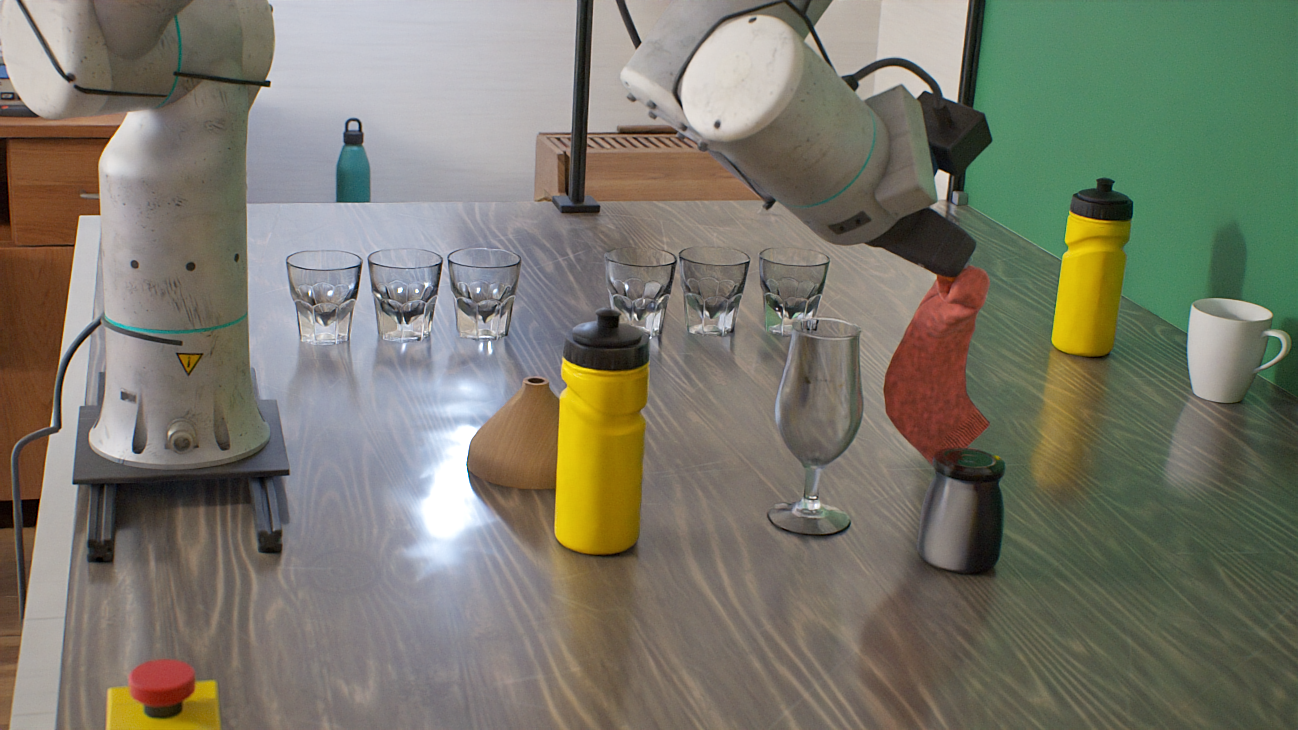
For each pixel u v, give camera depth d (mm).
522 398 1671
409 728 1236
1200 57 2188
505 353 2011
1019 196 2660
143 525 1525
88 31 1405
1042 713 1306
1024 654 1392
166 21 1424
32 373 3363
